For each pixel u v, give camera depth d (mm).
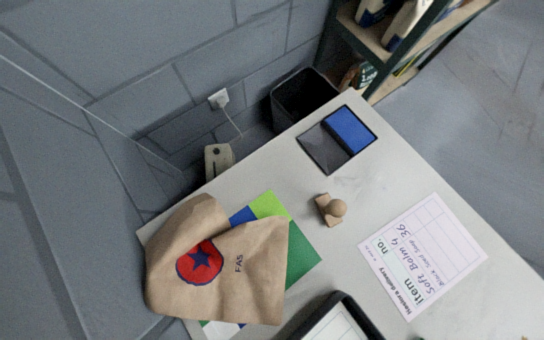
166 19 480
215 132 1045
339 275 368
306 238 384
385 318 351
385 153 441
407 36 638
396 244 385
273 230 385
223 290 349
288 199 406
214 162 931
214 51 638
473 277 373
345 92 484
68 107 464
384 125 461
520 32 1565
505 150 1268
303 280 364
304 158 432
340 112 451
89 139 460
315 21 823
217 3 524
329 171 422
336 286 363
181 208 364
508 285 371
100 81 501
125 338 241
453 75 1427
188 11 496
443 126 1306
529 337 348
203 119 891
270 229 384
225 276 356
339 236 388
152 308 291
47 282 205
